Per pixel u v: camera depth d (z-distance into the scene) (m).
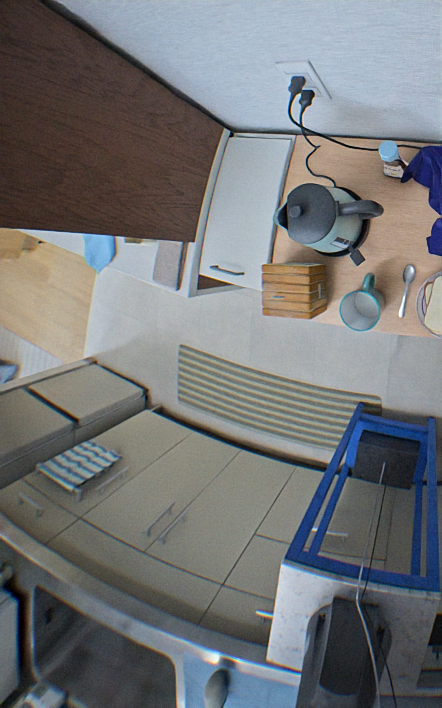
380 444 0.883
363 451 0.851
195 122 0.472
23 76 0.145
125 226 0.309
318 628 0.220
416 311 0.503
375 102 0.487
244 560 0.406
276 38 0.307
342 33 0.308
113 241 0.457
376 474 0.817
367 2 0.258
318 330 1.231
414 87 0.432
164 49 0.290
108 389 0.803
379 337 1.245
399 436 0.963
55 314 1.001
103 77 0.246
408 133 0.621
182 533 0.412
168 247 0.461
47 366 0.873
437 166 0.596
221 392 1.049
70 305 1.043
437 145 0.630
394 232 0.569
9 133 0.139
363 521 0.665
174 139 0.417
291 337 1.205
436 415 1.129
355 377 1.170
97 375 0.849
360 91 0.450
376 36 0.315
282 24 0.282
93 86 0.233
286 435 1.018
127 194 0.314
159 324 1.120
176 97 0.406
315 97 0.459
